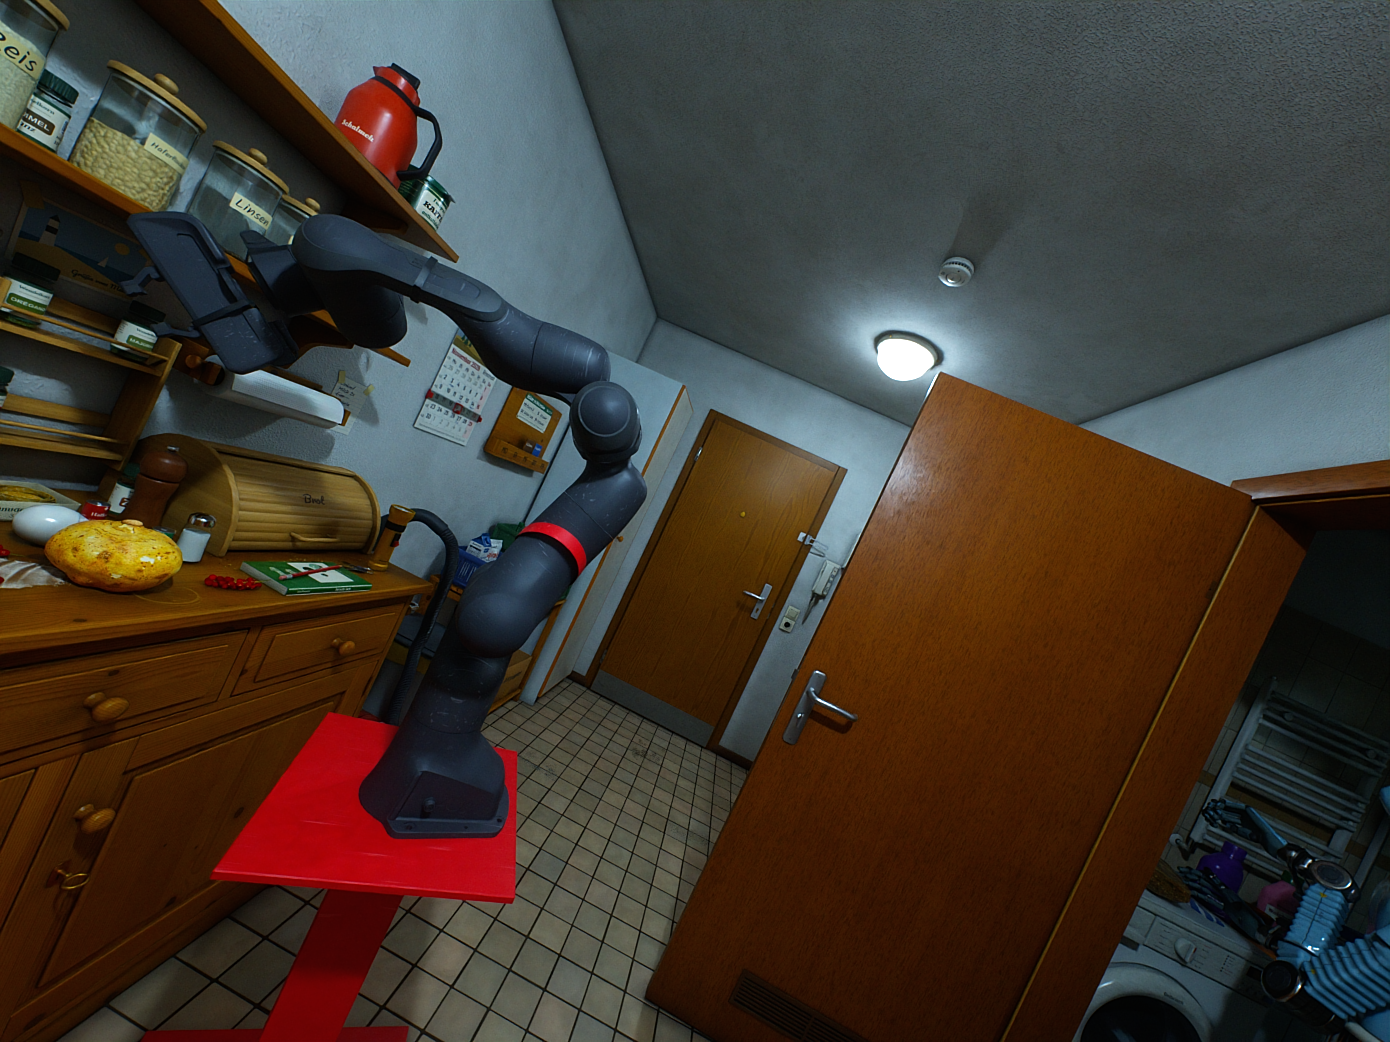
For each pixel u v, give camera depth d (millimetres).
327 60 933
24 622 530
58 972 754
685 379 3173
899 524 1317
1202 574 1231
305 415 1072
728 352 3157
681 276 2521
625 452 695
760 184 1655
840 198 1557
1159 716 1249
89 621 574
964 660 1284
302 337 1073
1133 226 1221
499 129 1374
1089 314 1553
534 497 2652
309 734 1065
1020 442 1292
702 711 3077
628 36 1346
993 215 1368
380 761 707
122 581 629
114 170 653
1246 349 1415
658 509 3163
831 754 1310
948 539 1301
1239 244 1149
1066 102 1033
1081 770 1241
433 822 694
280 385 998
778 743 1327
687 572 3110
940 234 1515
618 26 1331
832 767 1309
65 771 636
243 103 848
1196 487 1241
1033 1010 1251
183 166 711
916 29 1029
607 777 2286
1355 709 1909
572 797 2030
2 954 662
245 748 910
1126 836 1246
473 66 1217
